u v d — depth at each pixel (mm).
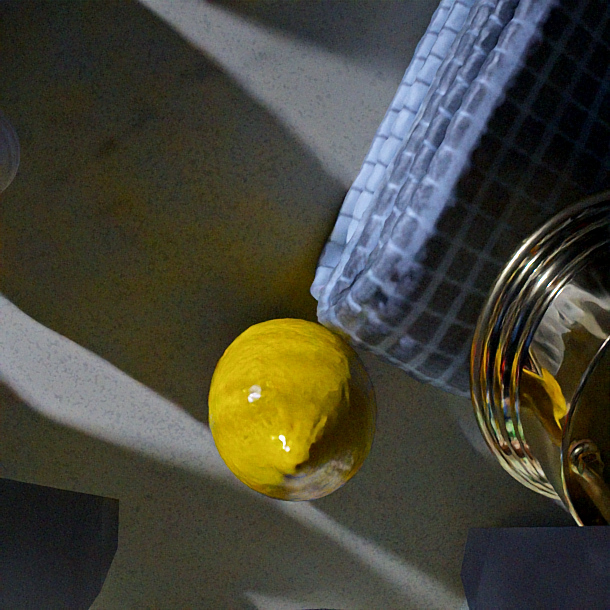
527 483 228
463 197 220
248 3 272
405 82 275
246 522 341
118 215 298
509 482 334
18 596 104
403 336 241
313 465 237
